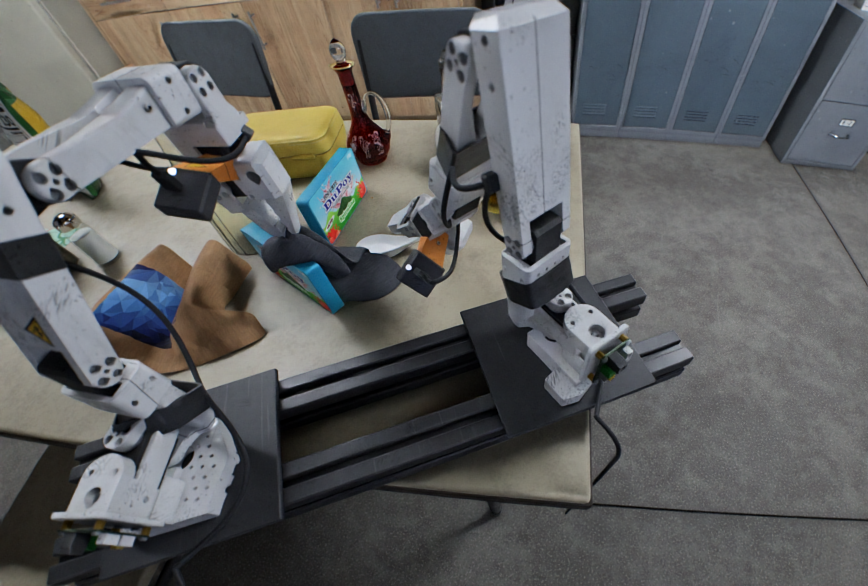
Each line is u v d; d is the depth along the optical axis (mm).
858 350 1280
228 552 957
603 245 1597
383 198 583
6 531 559
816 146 1869
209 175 255
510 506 1020
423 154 655
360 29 860
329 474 304
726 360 1267
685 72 1779
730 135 2024
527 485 337
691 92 1857
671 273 1500
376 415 377
